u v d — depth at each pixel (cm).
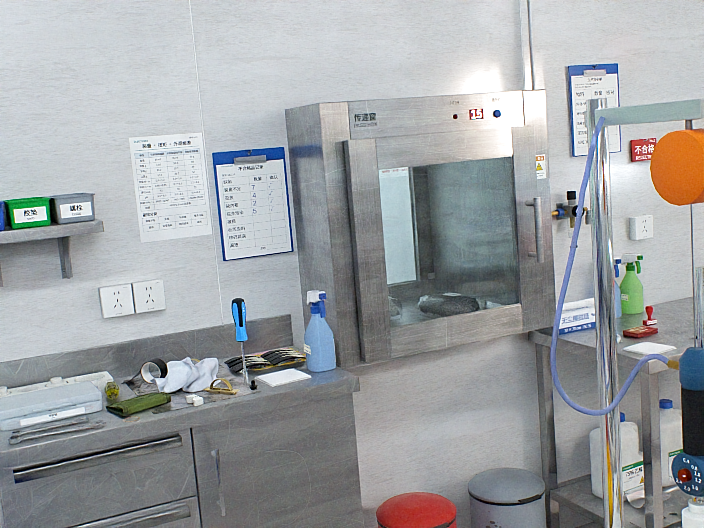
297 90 262.5
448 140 253.3
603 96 311.5
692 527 116.3
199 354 254.0
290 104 261.9
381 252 247.0
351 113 242.8
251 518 218.5
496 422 305.8
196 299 254.6
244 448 216.0
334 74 267.2
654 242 330.3
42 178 233.2
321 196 244.8
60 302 238.1
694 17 328.8
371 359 248.8
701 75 333.0
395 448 288.8
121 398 223.5
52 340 238.0
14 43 227.2
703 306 117.9
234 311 223.0
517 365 307.5
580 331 296.3
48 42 230.8
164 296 247.0
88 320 241.7
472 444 302.2
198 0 247.0
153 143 244.9
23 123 229.9
